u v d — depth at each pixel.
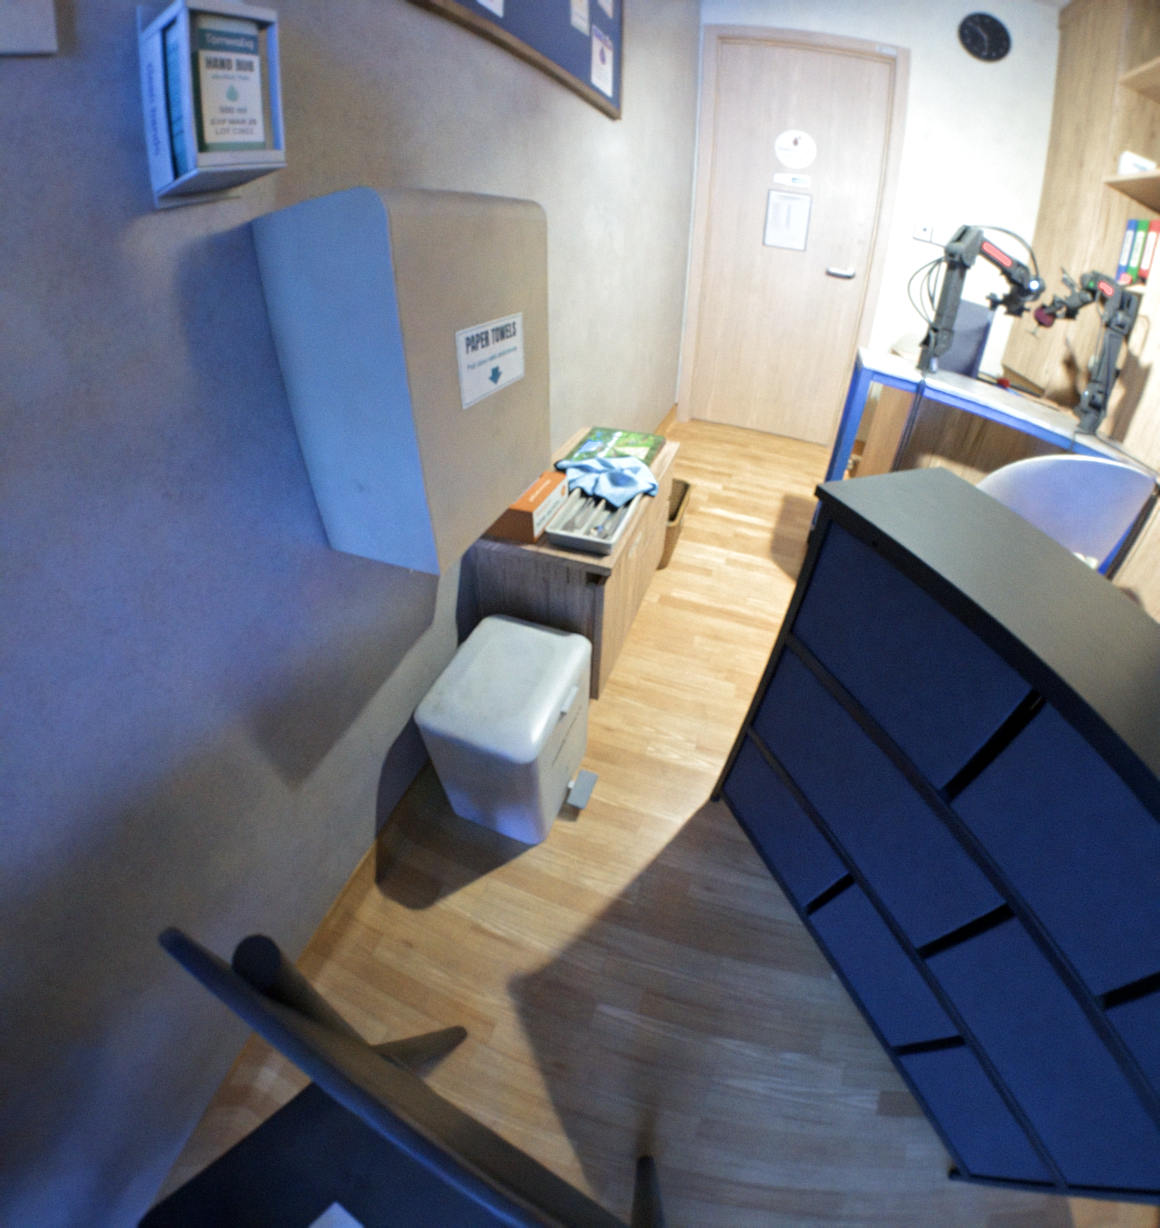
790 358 2.422
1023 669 0.350
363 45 0.315
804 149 1.674
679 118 1.446
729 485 2.187
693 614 1.505
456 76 0.459
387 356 0.388
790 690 0.712
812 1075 0.586
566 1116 0.564
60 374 0.230
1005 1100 0.321
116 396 0.284
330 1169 0.246
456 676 0.838
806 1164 0.461
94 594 0.309
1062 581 0.413
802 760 0.716
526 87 0.601
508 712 0.780
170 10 0.119
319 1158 0.252
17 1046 0.183
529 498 0.900
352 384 0.420
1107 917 0.258
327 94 0.321
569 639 0.913
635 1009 0.708
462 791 0.891
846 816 0.636
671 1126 0.545
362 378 0.412
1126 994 0.224
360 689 0.724
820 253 1.999
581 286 1.098
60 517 0.265
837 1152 0.467
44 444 0.236
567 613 0.966
